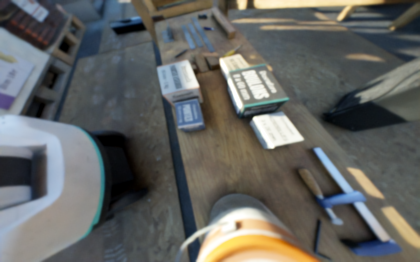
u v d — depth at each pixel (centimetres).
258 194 29.5
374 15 84.5
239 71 35.2
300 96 63.0
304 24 89.0
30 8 91.4
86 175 30.9
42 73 84.2
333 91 61.8
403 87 32.2
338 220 24.1
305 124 35.5
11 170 24.0
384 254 21.5
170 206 48.7
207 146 36.5
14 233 18.7
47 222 22.1
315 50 76.0
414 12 67.3
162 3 107.2
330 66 69.0
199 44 60.1
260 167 32.1
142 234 45.9
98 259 44.3
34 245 20.2
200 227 28.1
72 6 133.6
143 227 46.8
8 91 65.7
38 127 31.1
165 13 93.3
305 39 81.7
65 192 25.8
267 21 97.0
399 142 48.0
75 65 108.1
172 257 41.9
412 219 38.3
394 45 70.7
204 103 43.8
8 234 18.4
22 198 23.3
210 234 17.3
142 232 46.2
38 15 95.2
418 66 34.5
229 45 56.8
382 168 45.0
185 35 65.5
